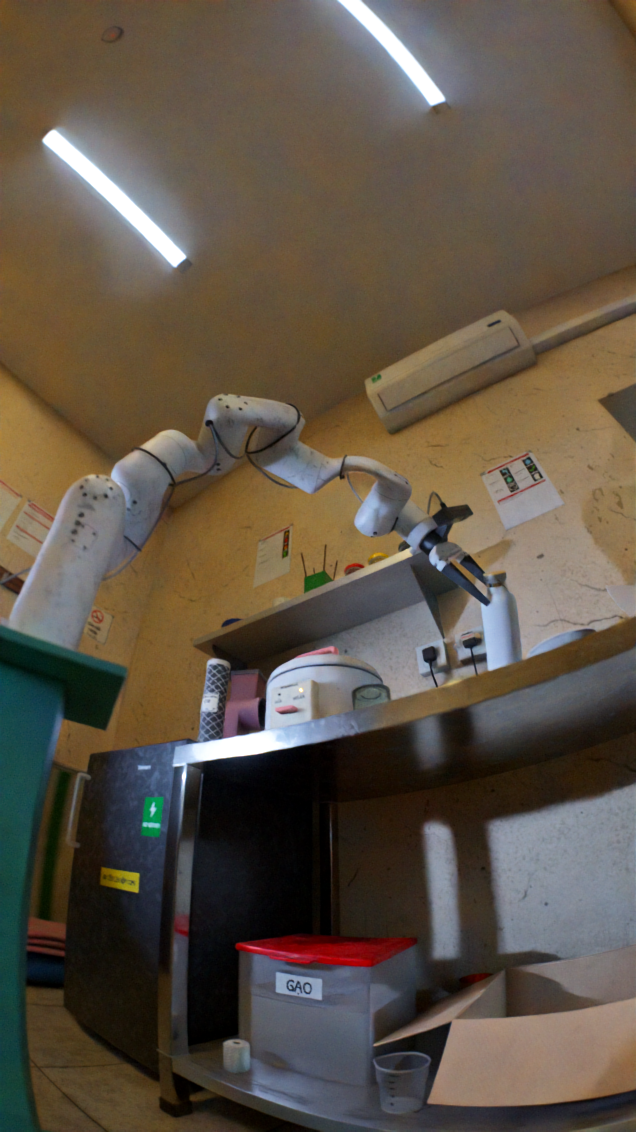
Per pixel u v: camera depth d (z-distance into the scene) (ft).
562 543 3.623
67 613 1.435
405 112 3.610
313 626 4.610
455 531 4.511
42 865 3.897
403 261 5.639
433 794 3.117
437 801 3.062
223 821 2.676
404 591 4.127
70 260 5.218
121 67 2.605
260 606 5.826
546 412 4.579
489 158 4.054
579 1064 0.543
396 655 4.118
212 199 4.772
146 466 2.053
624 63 1.726
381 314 6.404
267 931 2.444
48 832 4.223
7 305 5.595
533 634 3.364
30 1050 1.041
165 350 6.822
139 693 6.501
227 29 2.344
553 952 1.816
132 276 5.655
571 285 5.563
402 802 3.228
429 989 2.084
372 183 4.621
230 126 3.810
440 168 4.320
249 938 2.290
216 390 7.540
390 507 2.690
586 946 1.707
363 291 6.088
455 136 3.842
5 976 0.584
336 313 6.411
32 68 2.051
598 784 2.382
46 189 4.080
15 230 4.507
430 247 5.410
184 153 4.093
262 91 3.357
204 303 6.187
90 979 1.883
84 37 1.873
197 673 5.856
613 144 3.233
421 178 4.492
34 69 2.086
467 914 2.358
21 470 6.436
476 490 4.635
